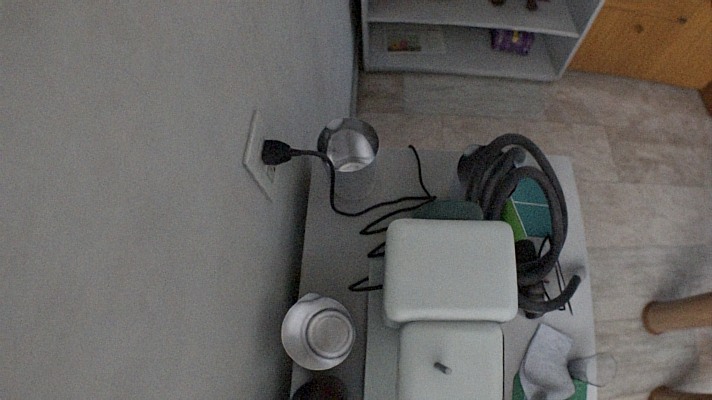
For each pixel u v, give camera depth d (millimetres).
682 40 1242
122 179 183
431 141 1516
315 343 533
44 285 126
